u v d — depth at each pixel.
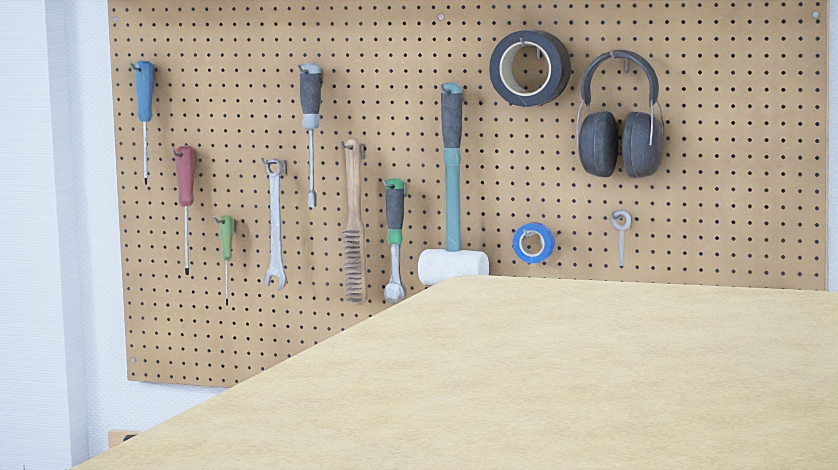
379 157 3.162
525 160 3.070
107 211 3.398
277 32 3.194
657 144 2.926
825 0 2.858
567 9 3.005
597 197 3.036
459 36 3.078
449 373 0.300
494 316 0.341
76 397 3.445
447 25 3.082
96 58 3.358
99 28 3.346
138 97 3.263
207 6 3.234
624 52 2.925
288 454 0.258
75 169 3.409
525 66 3.045
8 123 3.374
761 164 2.932
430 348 0.318
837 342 0.314
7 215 3.405
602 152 2.936
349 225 3.147
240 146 3.253
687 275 3.002
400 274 3.181
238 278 3.294
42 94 3.339
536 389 0.289
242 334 3.308
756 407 0.275
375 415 0.276
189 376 3.360
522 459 0.252
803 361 0.301
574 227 3.058
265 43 3.205
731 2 2.910
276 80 3.209
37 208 3.380
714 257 2.982
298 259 3.246
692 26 2.937
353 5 3.137
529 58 3.041
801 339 0.317
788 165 2.917
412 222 3.159
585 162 2.956
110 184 3.388
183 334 3.351
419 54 3.108
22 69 3.346
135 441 0.266
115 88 3.323
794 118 2.902
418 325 0.335
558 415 0.274
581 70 3.013
